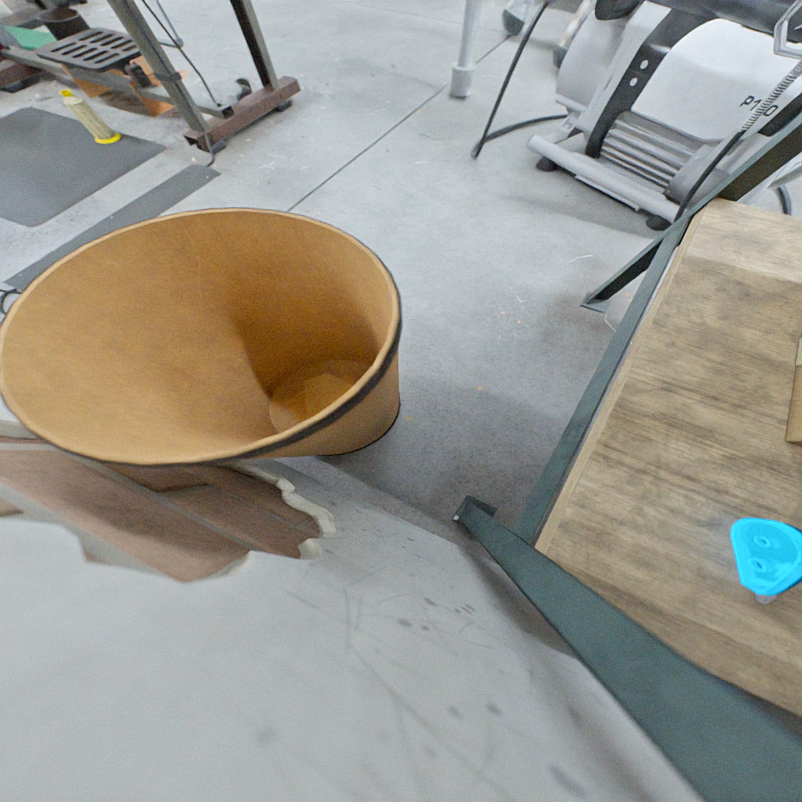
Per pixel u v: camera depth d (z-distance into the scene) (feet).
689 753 0.299
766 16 1.501
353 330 1.333
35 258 2.186
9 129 2.797
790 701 0.629
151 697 0.284
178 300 0.941
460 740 0.382
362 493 1.560
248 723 0.297
